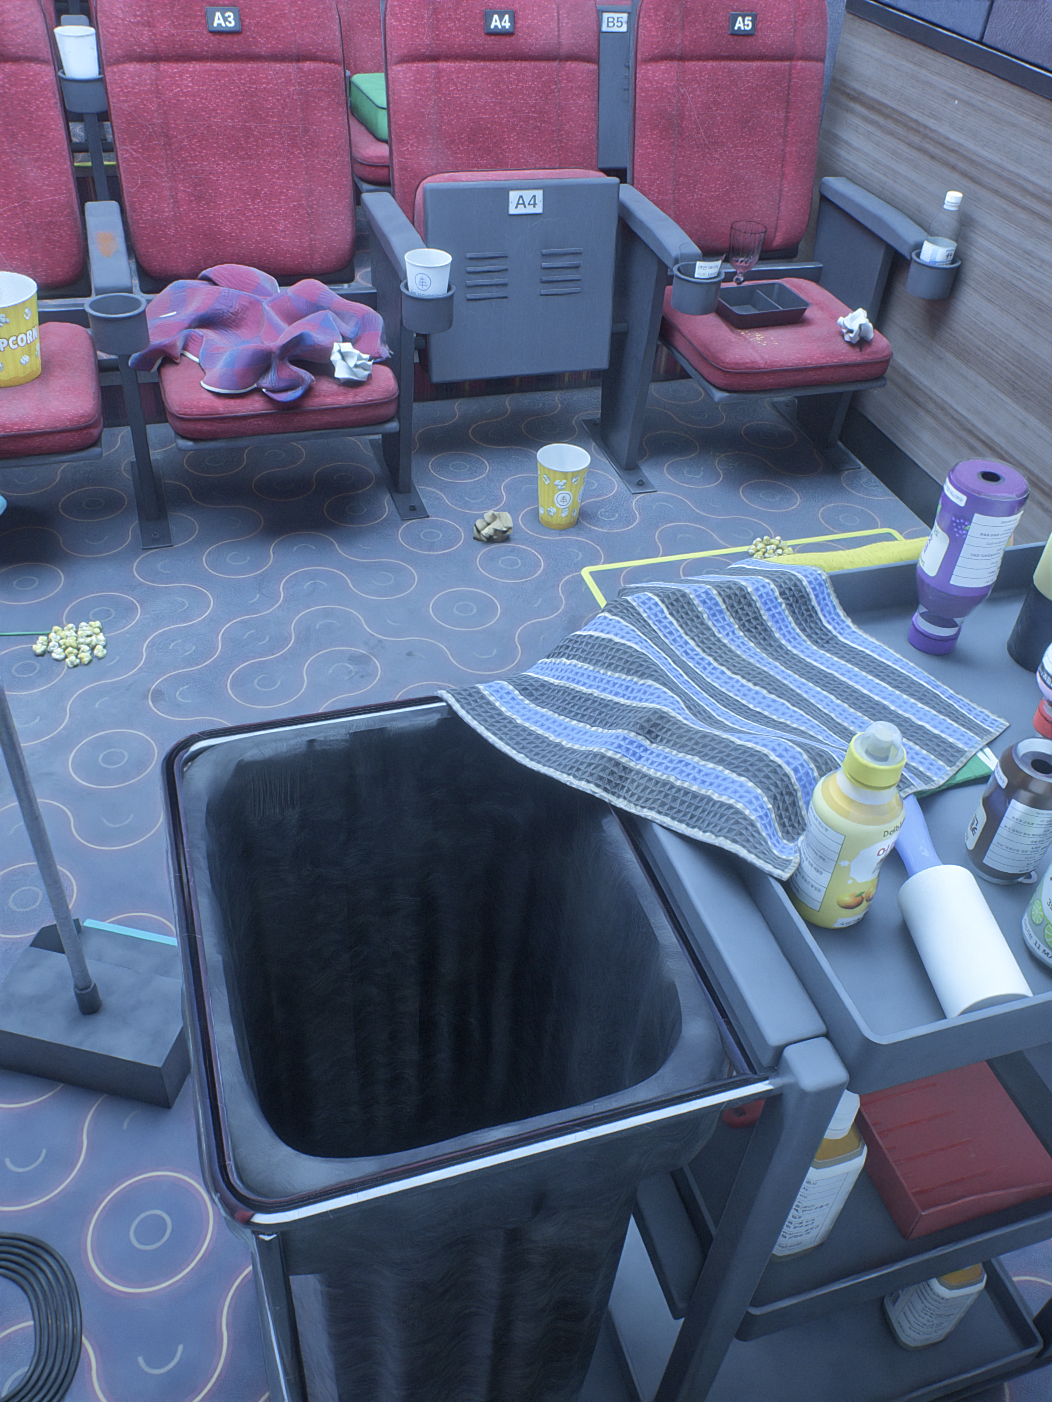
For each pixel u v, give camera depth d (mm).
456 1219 663
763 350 2664
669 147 2826
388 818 977
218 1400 1351
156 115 2461
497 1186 655
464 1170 639
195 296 2498
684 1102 677
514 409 3280
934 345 2807
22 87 2364
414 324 2348
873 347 2728
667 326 2841
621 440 3028
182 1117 1612
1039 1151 1068
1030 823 776
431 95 2611
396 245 2430
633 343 2859
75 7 3710
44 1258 1452
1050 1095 1116
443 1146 650
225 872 896
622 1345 1257
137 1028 1594
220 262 2631
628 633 926
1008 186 2495
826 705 938
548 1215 768
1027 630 1002
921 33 2673
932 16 2630
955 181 2650
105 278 2216
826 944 772
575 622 2540
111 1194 1524
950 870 760
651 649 920
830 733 901
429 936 1101
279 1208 614
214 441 2360
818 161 3149
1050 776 770
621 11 3407
